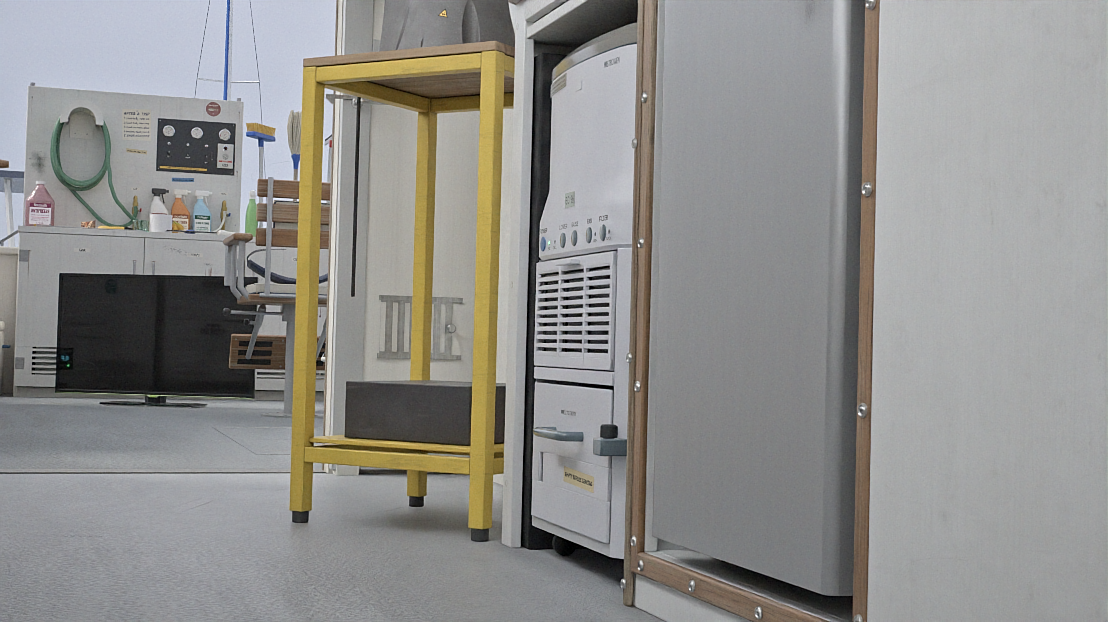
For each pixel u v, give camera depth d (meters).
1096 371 1.025
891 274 1.283
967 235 1.177
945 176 1.209
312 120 2.659
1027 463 1.095
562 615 1.804
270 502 2.971
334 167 3.721
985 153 1.158
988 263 1.149
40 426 5.210
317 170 2.667
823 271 1.408
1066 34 1.068
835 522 1.386
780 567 1.471
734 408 1.584
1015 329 1.114
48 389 7.607
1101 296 1.023
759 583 1.625
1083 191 1.045
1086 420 1.033
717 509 1.616
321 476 3.571
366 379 3.658
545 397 2.268
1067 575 1.047
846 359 1.391
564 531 2.175
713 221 1.651
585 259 2.110
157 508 2.816
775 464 1.489
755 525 1.527
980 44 1.169
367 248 3.665
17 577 1.978
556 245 2.236
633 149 2.010
